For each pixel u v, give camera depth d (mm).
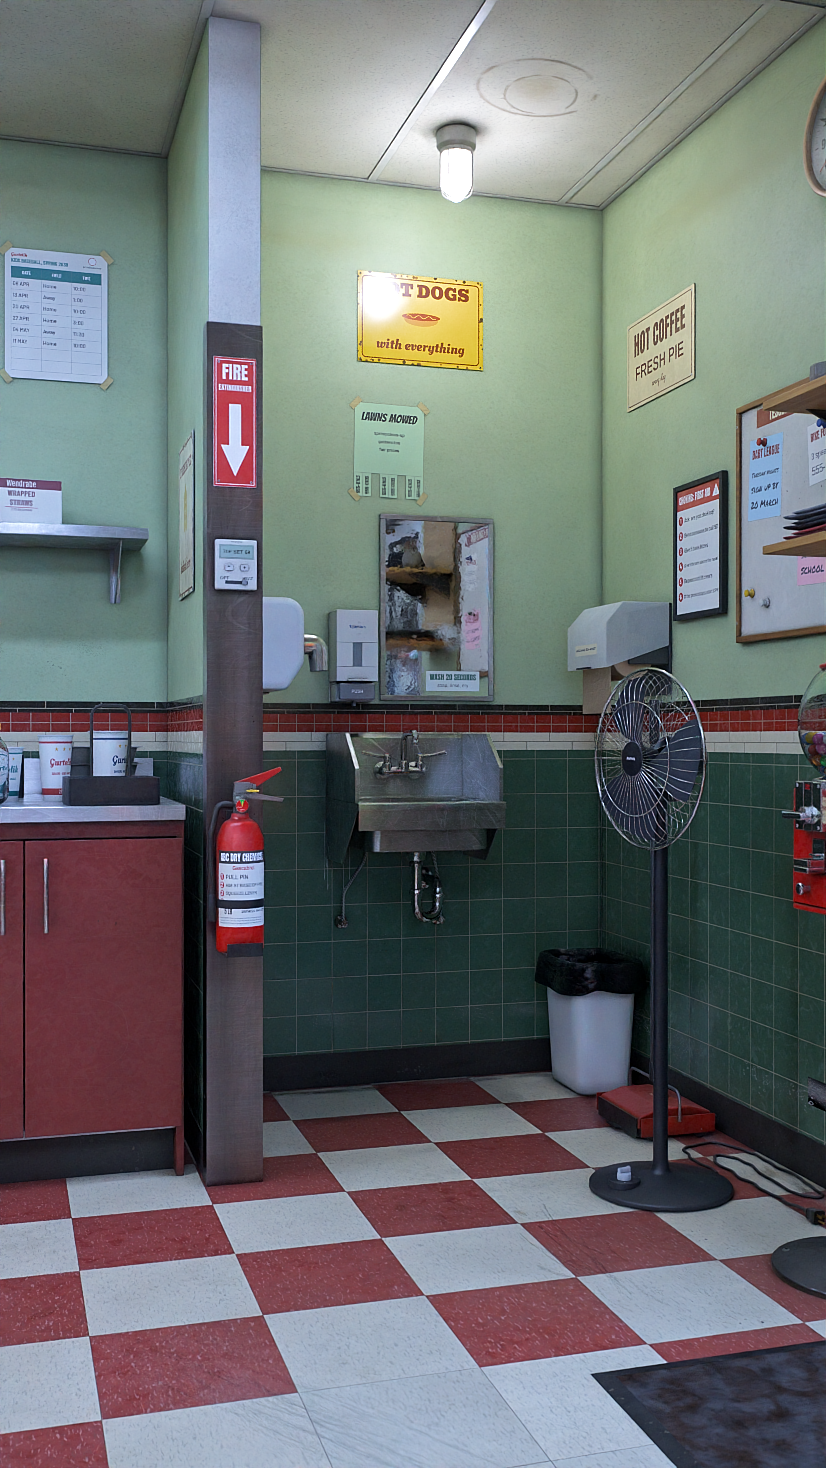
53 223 3857
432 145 3866
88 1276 2648
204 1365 2274
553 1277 2644
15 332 3823
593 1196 3110
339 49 3326
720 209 3624
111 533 3656
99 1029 3181
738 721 3532
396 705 4143
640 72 3441
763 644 3420
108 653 3903
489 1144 3507
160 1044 3221
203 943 3223
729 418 3579
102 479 3897
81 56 3360
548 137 3814
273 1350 2329
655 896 3155
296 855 4057
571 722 4307
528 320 4265
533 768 4271
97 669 3894
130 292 3918
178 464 3703
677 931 3851
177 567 3725
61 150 3863
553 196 4230
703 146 3711
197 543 3348
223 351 3182
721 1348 2337
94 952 3178
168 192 3920
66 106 3627
